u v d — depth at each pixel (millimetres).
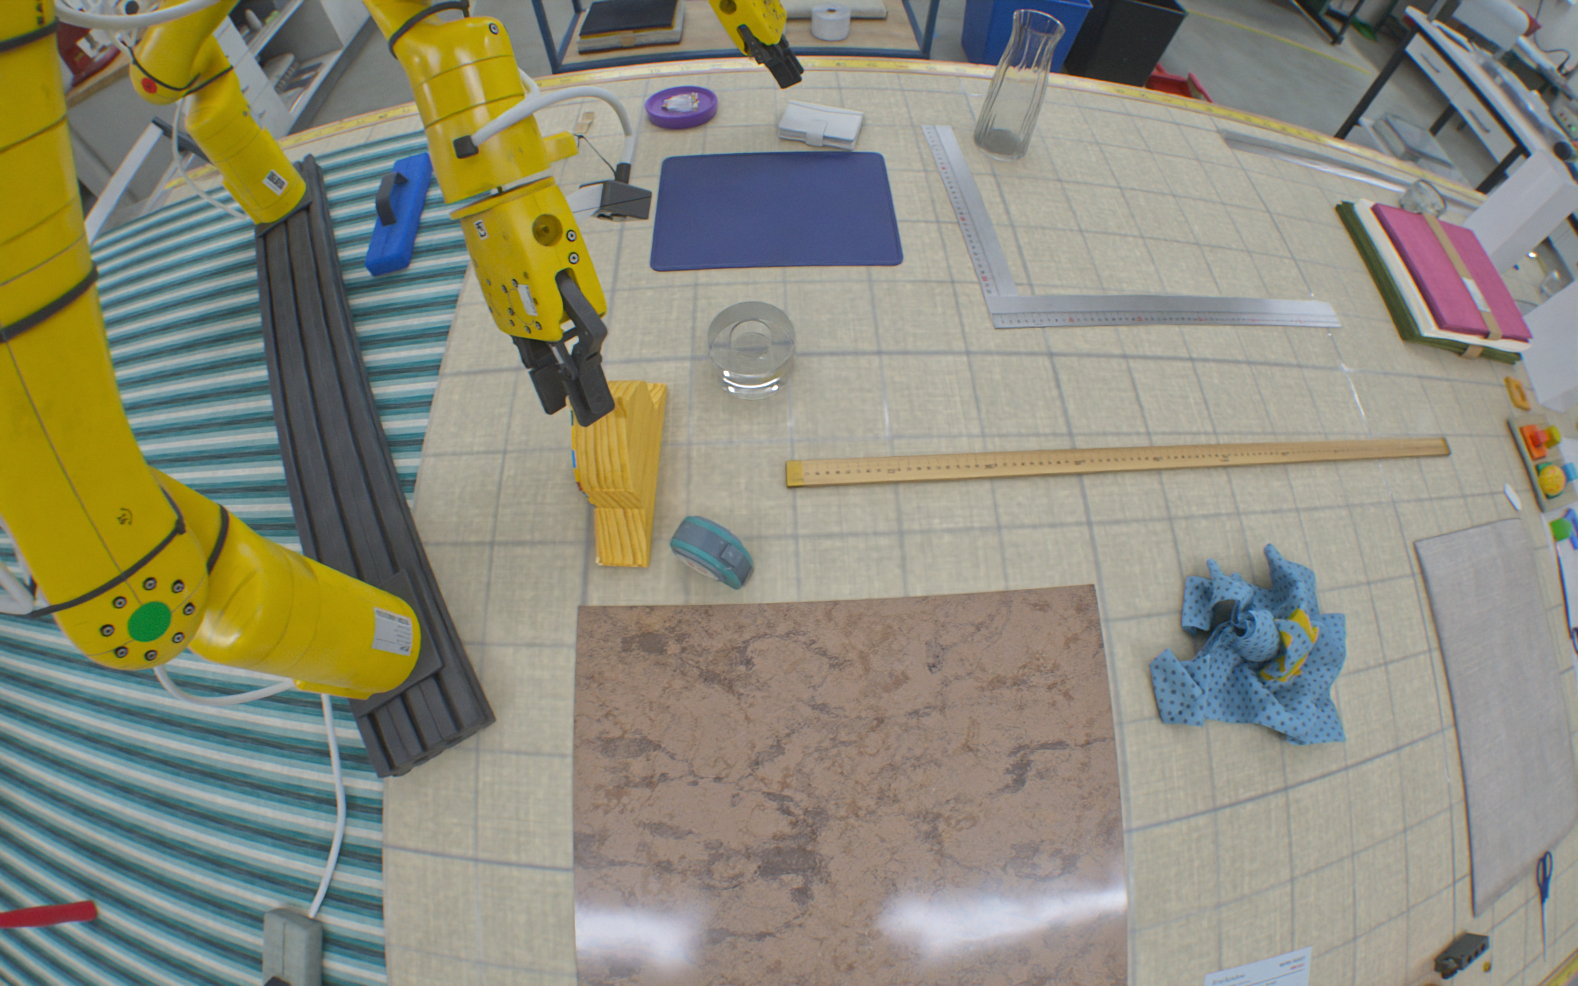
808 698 524
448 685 485
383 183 694
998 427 623
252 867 440
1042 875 460
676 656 537
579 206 403
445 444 617
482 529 581
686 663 535
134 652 210
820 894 460
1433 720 484
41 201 111
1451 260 679
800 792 493
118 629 198
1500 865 395
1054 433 621
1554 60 1863
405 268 710
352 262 723
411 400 637
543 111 831
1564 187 537
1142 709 514
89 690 491
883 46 2059
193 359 672
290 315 642
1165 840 466
